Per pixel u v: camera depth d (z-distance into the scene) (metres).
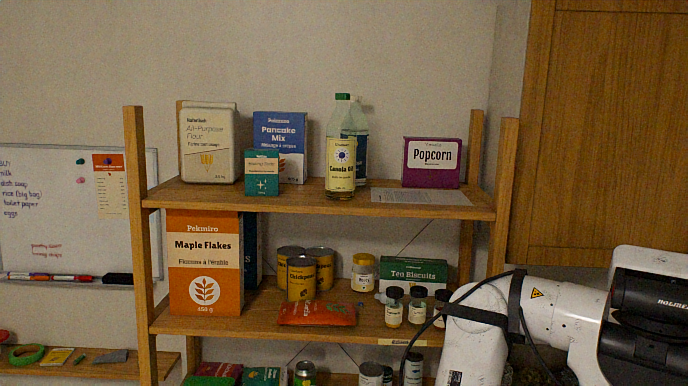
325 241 1.603
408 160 1.403
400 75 1.483
